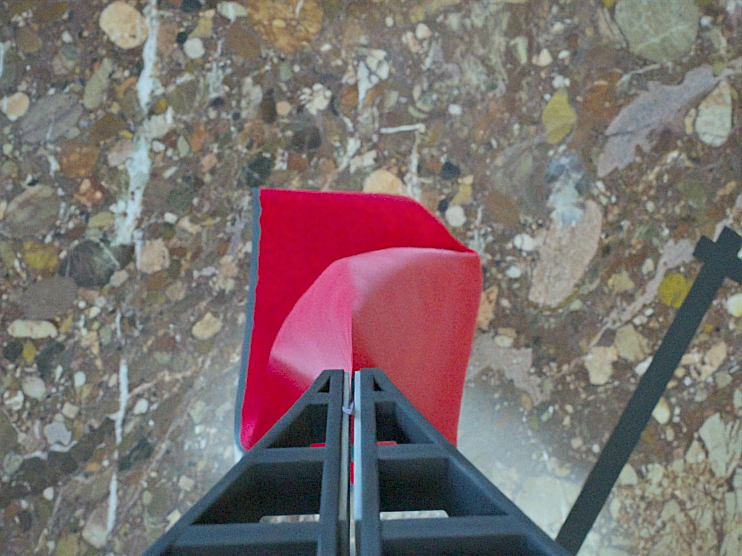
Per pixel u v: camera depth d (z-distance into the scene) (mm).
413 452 79
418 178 320
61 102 309
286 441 85
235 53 320
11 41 311
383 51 328
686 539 309
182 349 299
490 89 330
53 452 288
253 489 79
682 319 323
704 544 309
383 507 83
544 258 321
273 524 67
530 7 338
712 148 337
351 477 297
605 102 335
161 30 318
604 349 317
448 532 66
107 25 316
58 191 304
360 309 119
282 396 290
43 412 290
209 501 71
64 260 300
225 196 310
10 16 313
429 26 332
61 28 314
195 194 309
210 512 71
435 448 79
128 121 311
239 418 296
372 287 150
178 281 303
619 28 341
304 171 316
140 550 286
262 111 318
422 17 332
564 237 323
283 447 85
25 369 292
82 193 305
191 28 320
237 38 321
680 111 338
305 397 91
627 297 322
